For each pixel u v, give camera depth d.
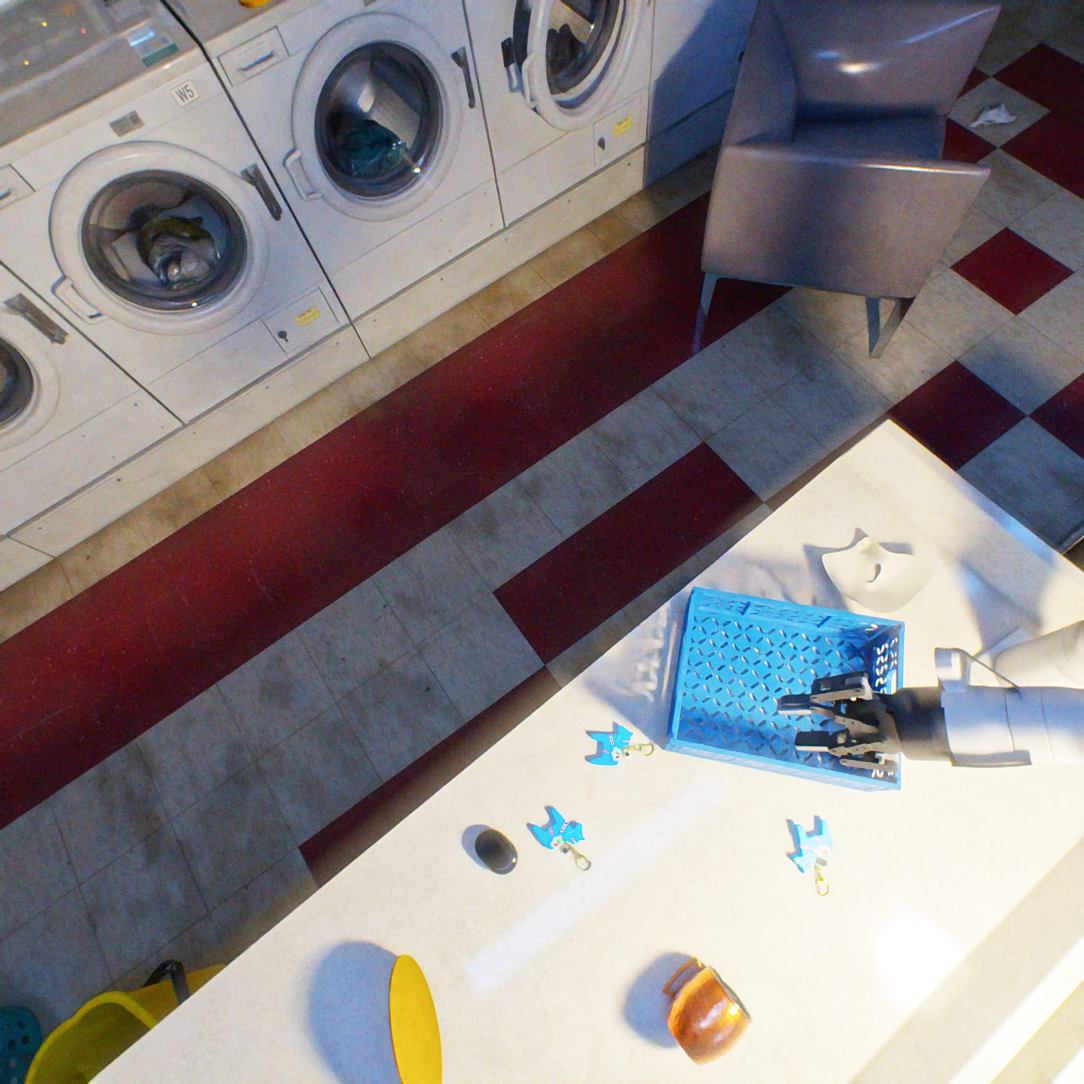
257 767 1.950
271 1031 0.964
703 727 1.058
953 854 0.964
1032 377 2.182
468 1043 0.935
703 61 2.343
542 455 2.252
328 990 0.977
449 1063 0.928
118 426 2.035
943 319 2.300
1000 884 0.944
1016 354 2.220
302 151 1.703
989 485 2.055
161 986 1.500
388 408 2.388
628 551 2.091
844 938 0.938
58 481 2.057
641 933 0.965
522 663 1.990
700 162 2.698
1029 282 2.322
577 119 2.044
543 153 2.225
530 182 2.287
